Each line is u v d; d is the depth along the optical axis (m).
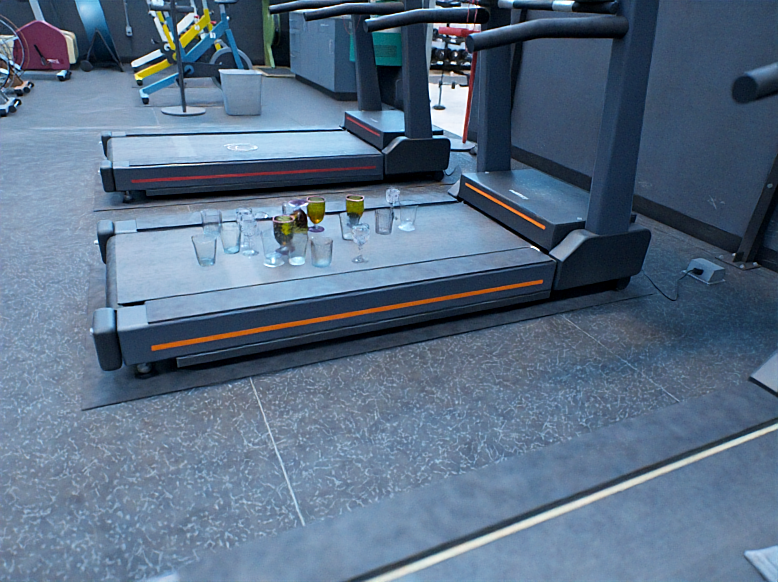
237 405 1.548
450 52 9.512
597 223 2.076
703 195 2.944
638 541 0.989
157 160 2.919
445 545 0.955
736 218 2.798
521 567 0.928
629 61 1.775
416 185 3.543
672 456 1.170
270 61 8.532
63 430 1.418
